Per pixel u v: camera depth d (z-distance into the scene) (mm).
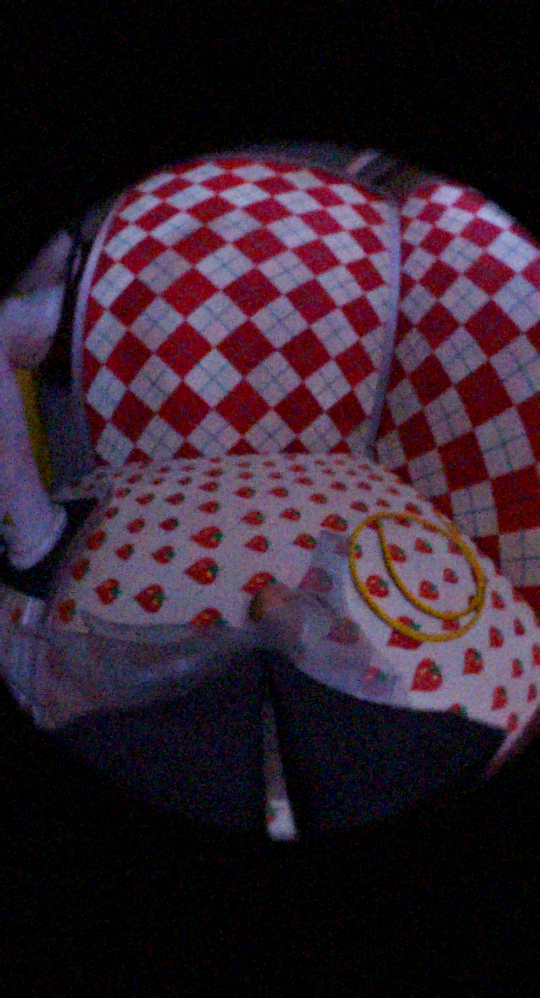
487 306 129
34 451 277
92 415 286
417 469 396
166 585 165
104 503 233
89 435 302
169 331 269
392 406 446
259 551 227
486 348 175
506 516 198
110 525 212
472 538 263
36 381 215
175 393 345
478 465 250
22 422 64
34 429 259
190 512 269
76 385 221
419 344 316
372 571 213
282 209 137
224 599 167
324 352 387
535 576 128
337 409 473
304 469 431
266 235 188
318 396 442
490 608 146
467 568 211
